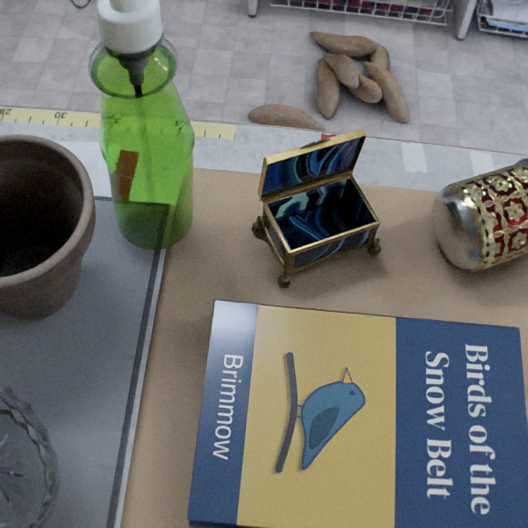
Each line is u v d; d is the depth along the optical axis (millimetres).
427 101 1855
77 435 449
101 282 508
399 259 534
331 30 1980
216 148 580
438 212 512
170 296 509
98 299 501
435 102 1855
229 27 1965
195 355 486
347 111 1819
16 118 588
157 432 457
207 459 427
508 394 458
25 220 496
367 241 521
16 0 1998
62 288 456
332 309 510
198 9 2000
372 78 1850
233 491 418
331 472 427
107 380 470
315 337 473
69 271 422
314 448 434
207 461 427
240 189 560
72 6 1989
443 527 412
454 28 2019
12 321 488
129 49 363
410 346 473
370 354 469
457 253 502
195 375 479
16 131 581
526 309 517
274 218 504
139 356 480
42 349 479
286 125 1750
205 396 448
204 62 1887
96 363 476
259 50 1921
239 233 539
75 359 476
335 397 452
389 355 469
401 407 451
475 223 479
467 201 484
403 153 587
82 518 422
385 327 480
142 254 521
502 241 485
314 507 415
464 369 466
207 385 452
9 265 503
